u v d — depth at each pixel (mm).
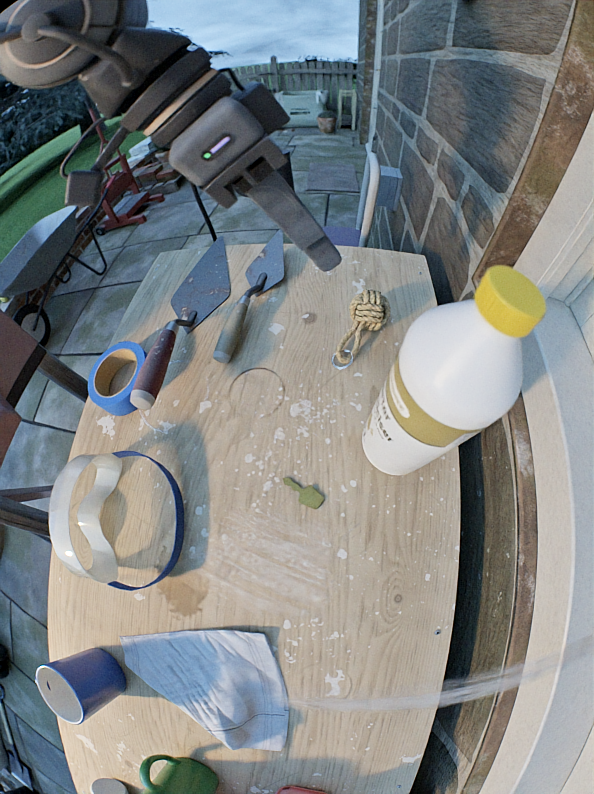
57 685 137
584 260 223
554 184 199
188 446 332
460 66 225
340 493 305
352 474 313
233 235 1677
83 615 235
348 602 255
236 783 135
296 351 382
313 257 229
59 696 127
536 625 180
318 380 363
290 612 252
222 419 345
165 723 177
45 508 972
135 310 434
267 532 290
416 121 535
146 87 70
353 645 234
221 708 180
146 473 318
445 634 229
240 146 102
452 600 246
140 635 231
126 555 275
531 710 117
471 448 373
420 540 279
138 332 412
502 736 124
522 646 180
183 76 71
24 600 755
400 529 285
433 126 425
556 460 224
